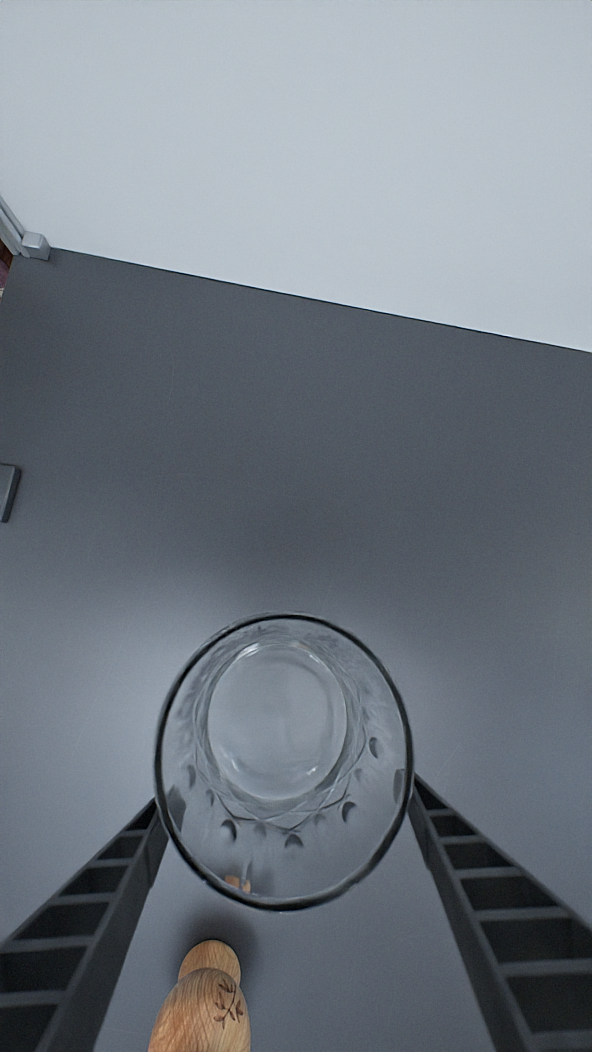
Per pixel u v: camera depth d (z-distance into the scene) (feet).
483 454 1.421
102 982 0.279
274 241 1.236
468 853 0.336
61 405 1.334
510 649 1.334
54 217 1.280
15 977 0.279
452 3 0.702
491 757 1.283
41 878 1.147
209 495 1.330
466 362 1.465
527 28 0.718
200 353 1.395
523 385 1.469
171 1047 0.897
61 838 1.164
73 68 0.882
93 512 1.295
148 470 1.326
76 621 1.246
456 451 1.415
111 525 1.293
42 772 1.183
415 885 1.216
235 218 1.179
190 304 1.416
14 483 1.269
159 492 1.319
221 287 1.434
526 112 0.833
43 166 1.116
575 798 1.285
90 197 1.188
